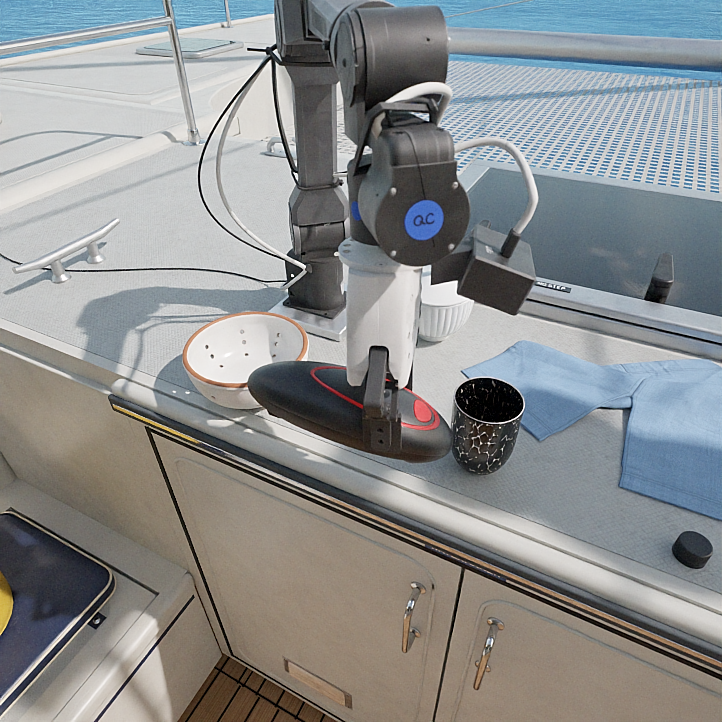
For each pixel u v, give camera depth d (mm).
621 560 520
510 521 556
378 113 289
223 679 1317
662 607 485
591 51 3670
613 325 801
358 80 313
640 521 553
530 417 669
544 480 596
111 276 970
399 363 399
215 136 1647
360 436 460
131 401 731
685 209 1145
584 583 510
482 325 832
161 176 1374
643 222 1198
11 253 1048
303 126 648
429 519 568
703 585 498
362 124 331
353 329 392
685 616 479
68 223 1154
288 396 459
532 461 617
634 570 512
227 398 642
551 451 629
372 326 386
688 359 756
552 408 675
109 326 845
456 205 310
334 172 703
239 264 999
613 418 670
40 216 1186
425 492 587
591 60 3718
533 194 353
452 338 807
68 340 817
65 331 836
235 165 1431
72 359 795
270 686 1303
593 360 761
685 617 478
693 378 723
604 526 549
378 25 305
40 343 815
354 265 382
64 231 1123
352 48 305
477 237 389
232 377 725
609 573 511
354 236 385
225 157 1485
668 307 788
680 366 743
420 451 473
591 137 2531
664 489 580
